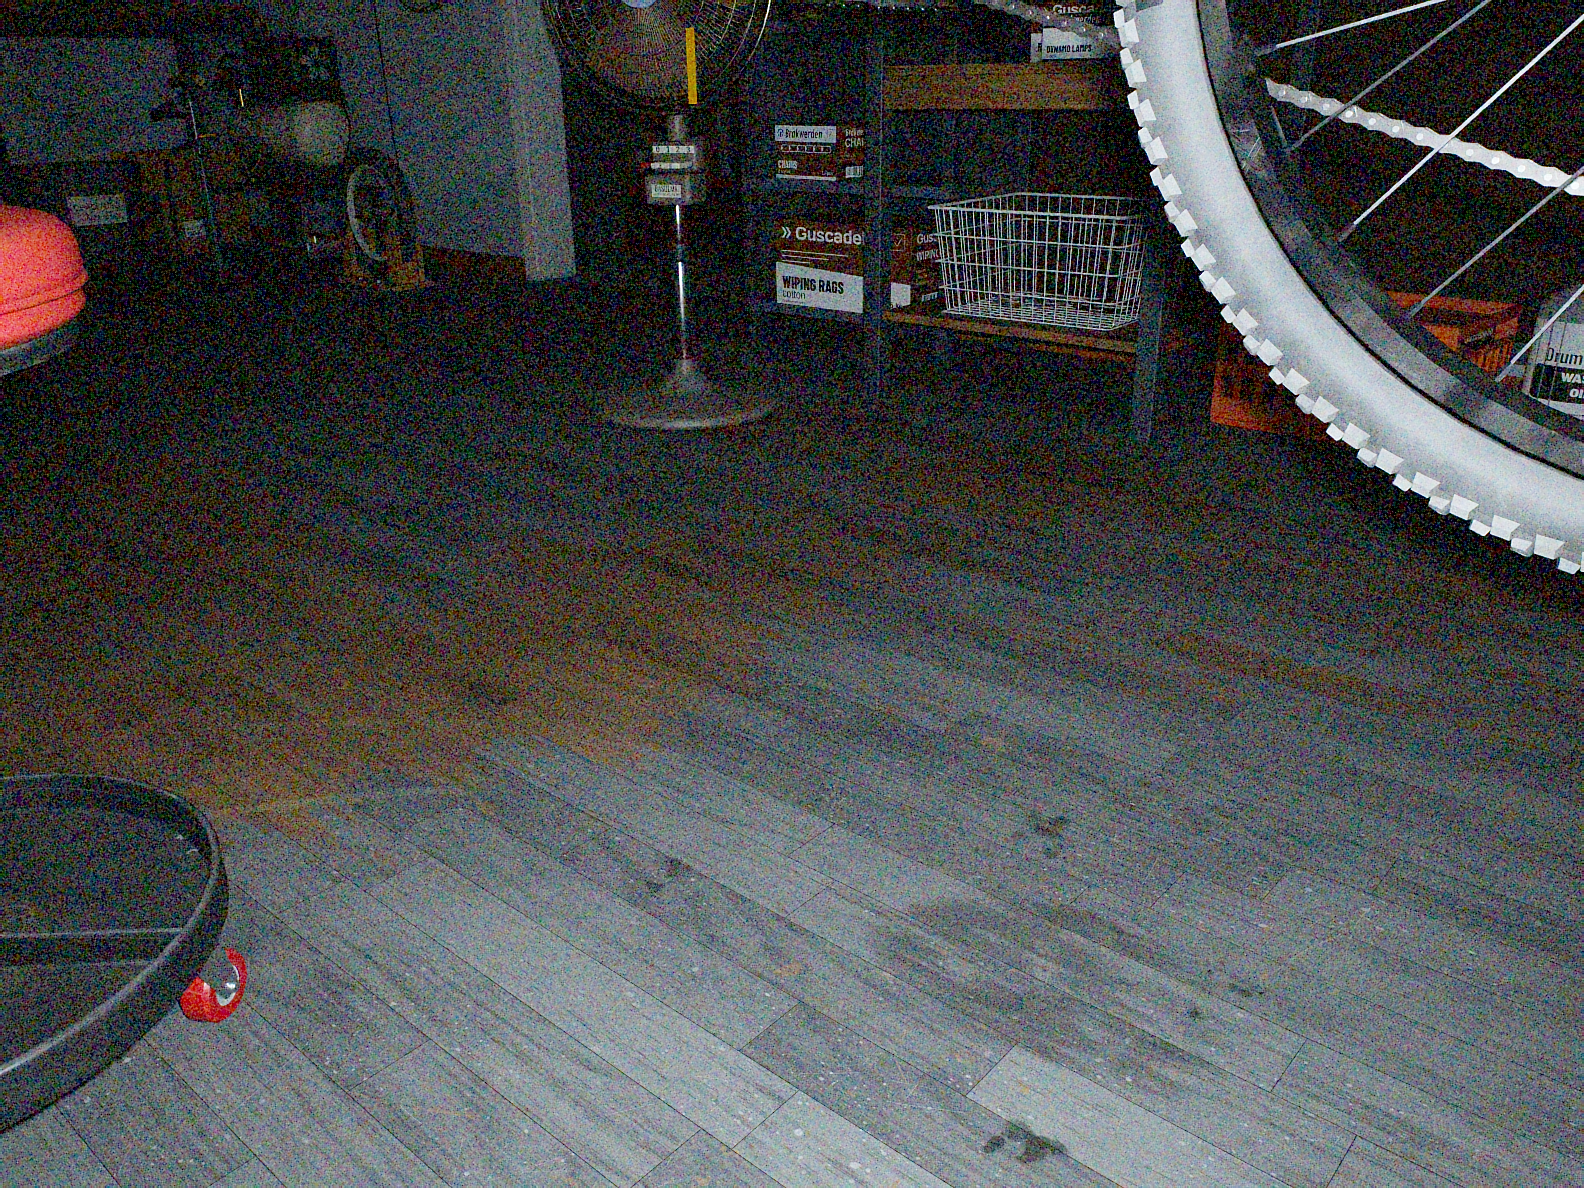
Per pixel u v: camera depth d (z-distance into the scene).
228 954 0.874
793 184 2.949
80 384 2.785
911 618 1.509
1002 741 1.227
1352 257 0.639
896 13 2.672
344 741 1.250
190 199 4.889
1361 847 1.051
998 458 2.129
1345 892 0.994
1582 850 1.041
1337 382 0.638
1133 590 1.578
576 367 2.862
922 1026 0.862
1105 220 2.749
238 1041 0.860
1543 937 0.938
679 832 1.089
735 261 4.470
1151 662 1.386
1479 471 0.607
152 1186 0.747
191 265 4.619
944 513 1.867
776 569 1.667
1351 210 2.413
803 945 0.944
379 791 1.160
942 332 2.794
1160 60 0.648
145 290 4.066
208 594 1.619
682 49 2.206
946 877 1.021
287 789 1.166
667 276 4.158
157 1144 0.777
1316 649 1.409
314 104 4.294
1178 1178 0.740
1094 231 2.773
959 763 1.190
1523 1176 0.737
